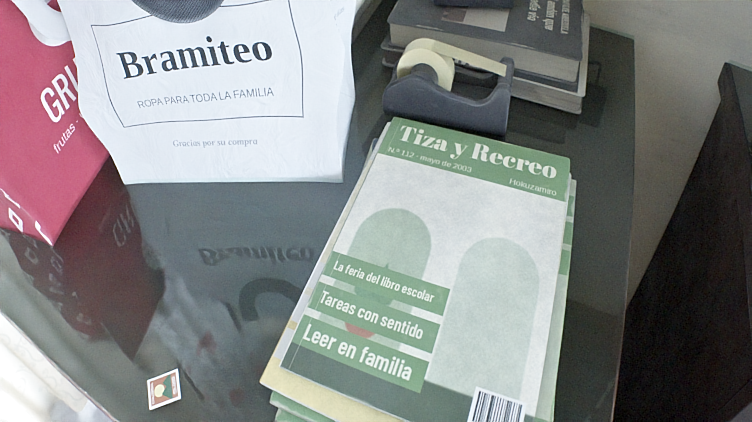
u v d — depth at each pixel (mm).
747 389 391
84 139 523
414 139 497
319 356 362
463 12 580
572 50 522
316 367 357
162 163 511
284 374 359
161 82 445
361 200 453
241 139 484
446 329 368
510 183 450
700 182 678
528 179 451
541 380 347
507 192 444
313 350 365
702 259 605
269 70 437
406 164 476
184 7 381
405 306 383
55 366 393
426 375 347
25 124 431
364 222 436
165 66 432
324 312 385
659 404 638
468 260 403
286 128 471
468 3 578
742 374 409
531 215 425
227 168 508
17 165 425
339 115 511
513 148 478
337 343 368
